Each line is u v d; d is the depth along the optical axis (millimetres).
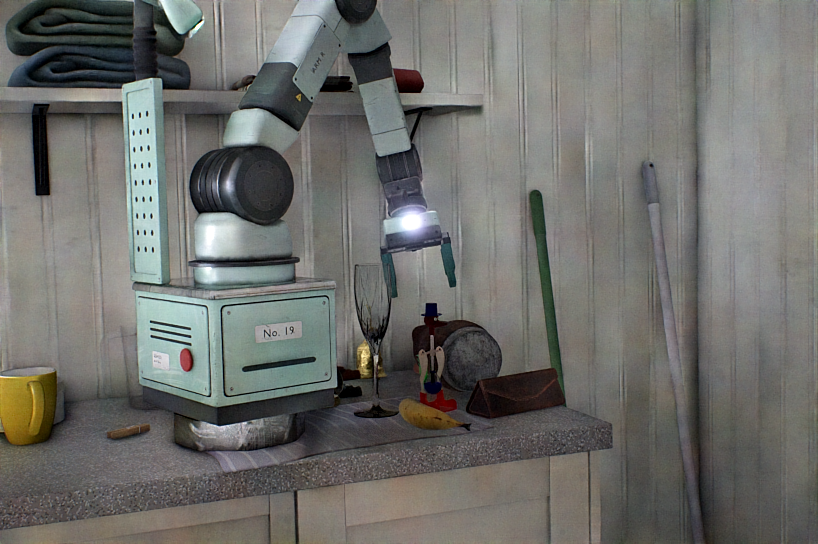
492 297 2197
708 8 2311
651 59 2316
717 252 2322
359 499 1485
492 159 2180
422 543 1535
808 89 2036
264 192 1469
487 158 2176
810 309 2060
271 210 1481
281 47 1563
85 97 1657
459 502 1546
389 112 1732
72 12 1672
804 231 2065
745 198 2225
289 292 1454
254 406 1432
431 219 1752
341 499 1475
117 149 1893
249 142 1480
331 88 1845
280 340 1448
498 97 2178
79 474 1371
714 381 2354
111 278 1900
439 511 1534
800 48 2051
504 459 1526
